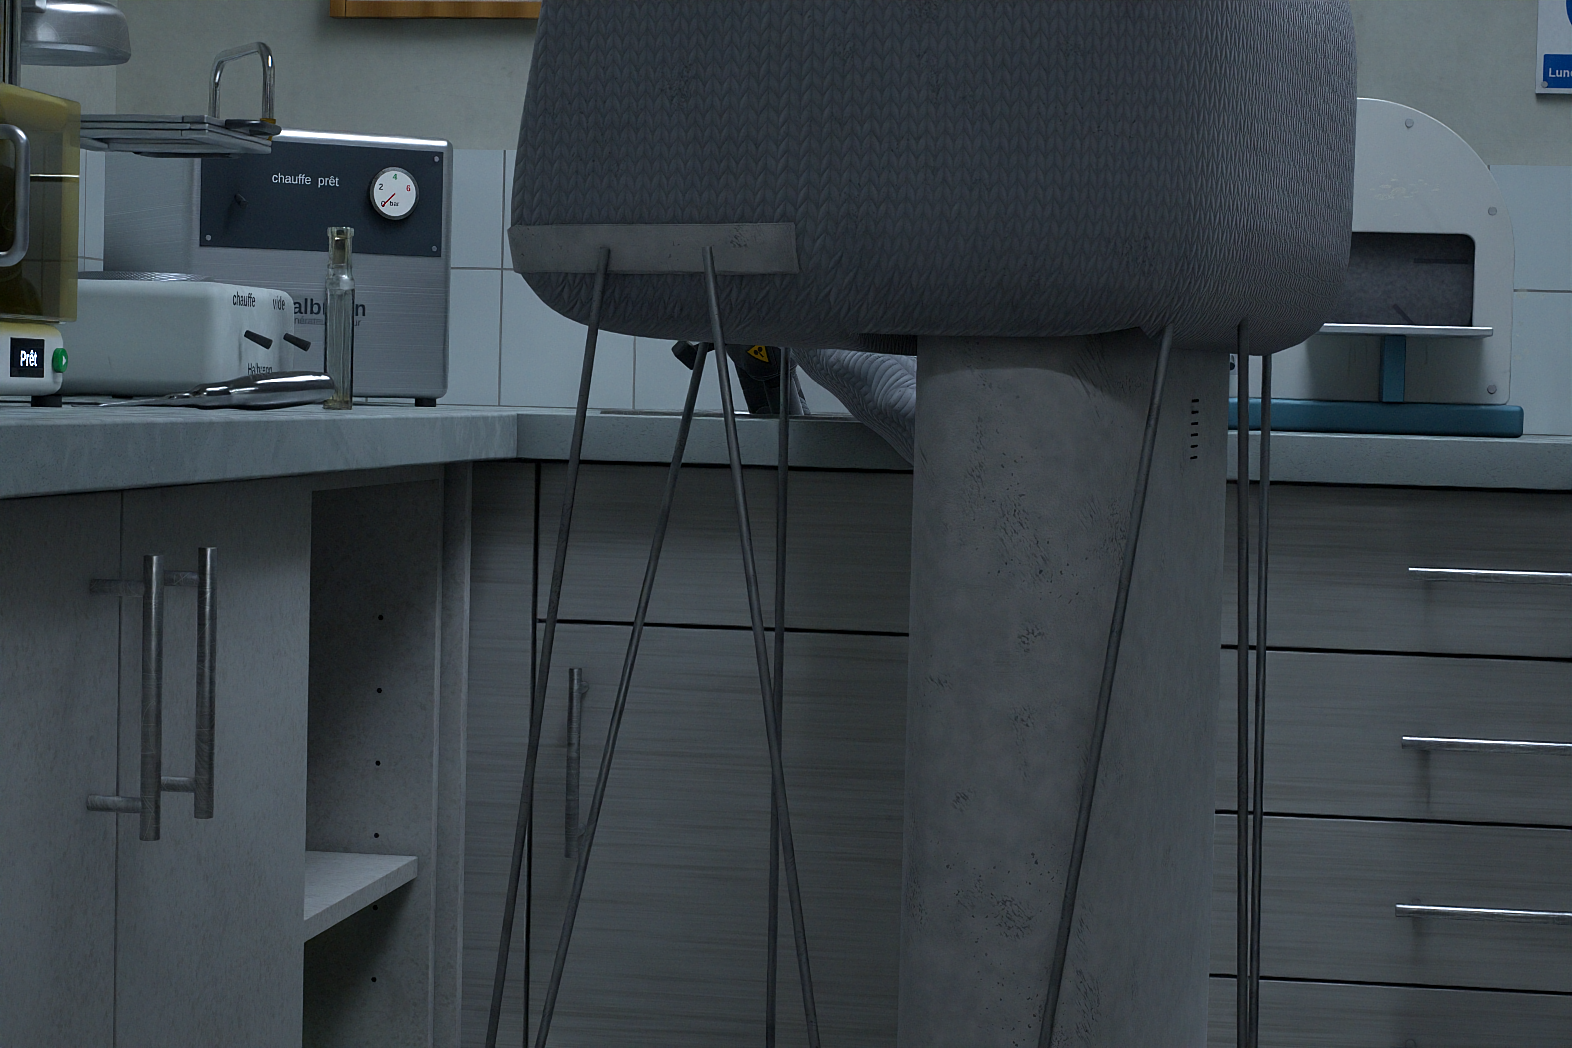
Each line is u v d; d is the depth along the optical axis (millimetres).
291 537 2100
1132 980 1641
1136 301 1517
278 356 2465
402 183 2909
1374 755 2535
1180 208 1503
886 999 2608
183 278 2391
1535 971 2522
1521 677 2513
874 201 1534
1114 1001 1622
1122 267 1503
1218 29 1513
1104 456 1587
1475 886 2527
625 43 1616
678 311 1638
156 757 1725
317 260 2881
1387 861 2537
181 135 2339
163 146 2483
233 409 2283
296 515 2109
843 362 2481
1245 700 1670
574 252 1639
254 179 2843
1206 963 1799
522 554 2640
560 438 2590
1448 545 2518
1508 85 3058
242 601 1999
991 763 1588
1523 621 2511
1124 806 1621
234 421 1850
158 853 1854
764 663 1584
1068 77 1492
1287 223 1628
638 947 2640
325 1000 2602
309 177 2871
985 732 1588
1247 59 1541
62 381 2341
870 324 1580
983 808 1590
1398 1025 2541
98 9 2522
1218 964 2563
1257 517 2541
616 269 1630
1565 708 2509
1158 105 1493
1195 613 1725
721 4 1592
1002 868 1588
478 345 3227
